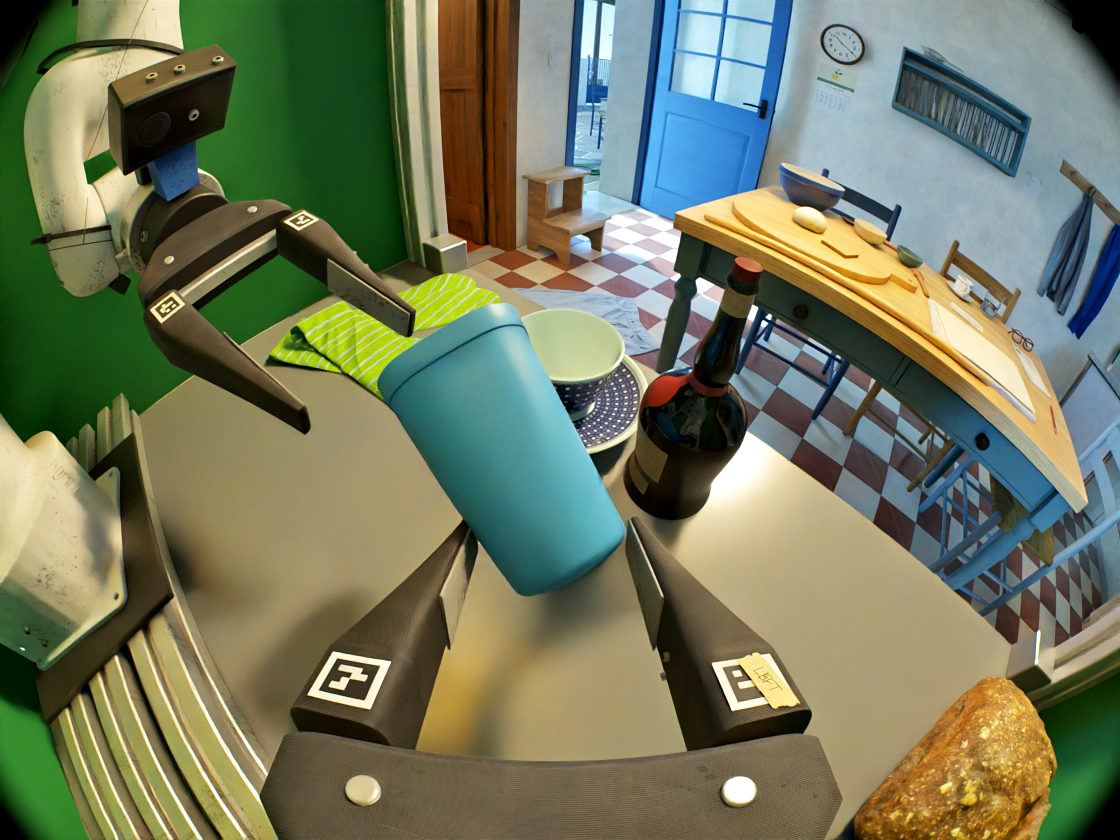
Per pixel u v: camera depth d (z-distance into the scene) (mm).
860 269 727
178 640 148
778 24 1346
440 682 190
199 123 117
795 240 772
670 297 2026
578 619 219
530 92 1666
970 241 1396
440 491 269
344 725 61
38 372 170
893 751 146
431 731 172
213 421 298
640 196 2923
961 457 1413
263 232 178
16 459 89
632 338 1761
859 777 141
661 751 169
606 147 2854
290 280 378
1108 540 939
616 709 185
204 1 114
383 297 179
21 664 85
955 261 1015
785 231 803
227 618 193
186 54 84
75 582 116
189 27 124
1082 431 751
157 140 100
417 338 372
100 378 240
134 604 144
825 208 1022
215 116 123
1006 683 117
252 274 338
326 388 328
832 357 1314
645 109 2402
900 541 1135
